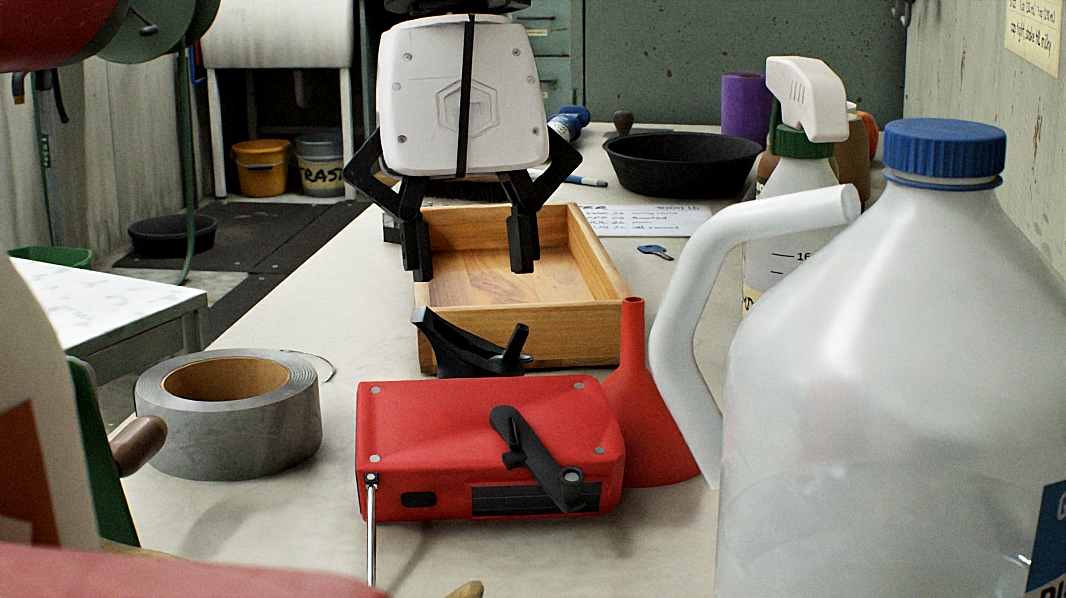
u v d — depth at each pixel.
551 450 0.711
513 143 0.830
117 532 0.636
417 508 0.722
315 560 0.688
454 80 0.820
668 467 0.772
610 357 0.952
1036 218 0.934
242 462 0.777
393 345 1.007
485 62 0.825
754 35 1.859
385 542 0.708
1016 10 1.012
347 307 1.096
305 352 0.988
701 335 1.023
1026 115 0.976
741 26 1.858
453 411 0.730
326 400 0.902
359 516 0.737
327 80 5.500
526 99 0.833
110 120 4.384
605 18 1.884
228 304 3.863
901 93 1.852
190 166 4.061
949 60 1.384
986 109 1.154
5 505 0.244
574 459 0.706
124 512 0.632
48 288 1.343
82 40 1.201
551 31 4.726
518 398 0.739
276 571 0.182
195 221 4.568
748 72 1.719
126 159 4.524
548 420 0.727
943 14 1.430
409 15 0.874
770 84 0.896
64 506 0.261
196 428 0.767
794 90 0.853
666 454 0.775
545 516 0.731
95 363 1.207
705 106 1.903
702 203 1.429
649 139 1.564
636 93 1.913
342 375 0.948
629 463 0.771
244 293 3.964
